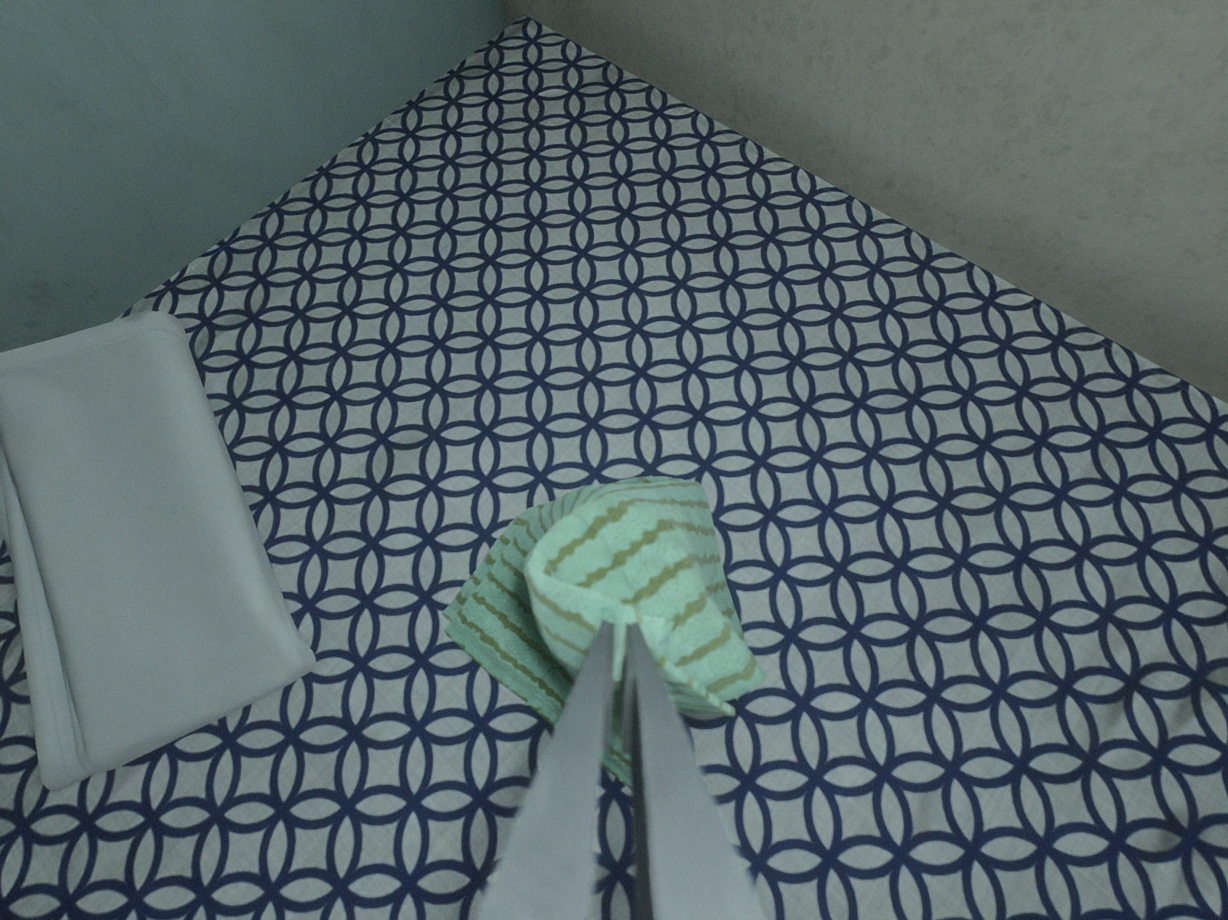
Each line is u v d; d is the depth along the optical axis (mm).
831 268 365
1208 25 244
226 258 391
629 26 455
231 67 402
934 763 261
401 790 267
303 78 443
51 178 365
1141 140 288
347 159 420
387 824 262
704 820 64
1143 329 357
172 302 379
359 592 302
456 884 252
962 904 241
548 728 274
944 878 245
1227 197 282
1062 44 281
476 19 526
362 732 277
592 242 381
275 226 399
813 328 349
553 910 50
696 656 168
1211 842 245
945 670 275
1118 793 253
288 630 286
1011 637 279
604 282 369
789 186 391
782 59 387
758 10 373
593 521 175
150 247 435
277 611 275
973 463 313
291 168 481
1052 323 343
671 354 347
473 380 346
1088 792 254
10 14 308
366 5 445
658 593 167
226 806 268
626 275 370
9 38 313
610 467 321
